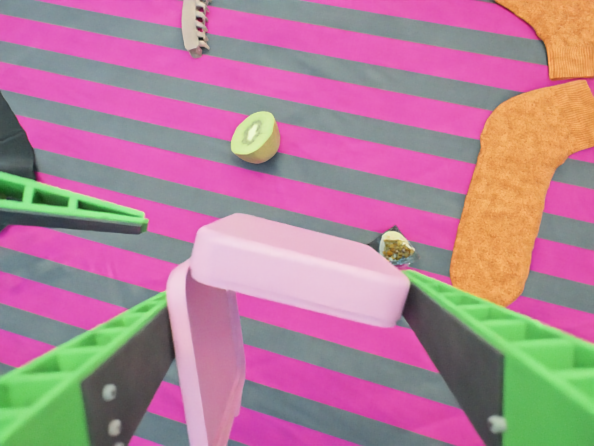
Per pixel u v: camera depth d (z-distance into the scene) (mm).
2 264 471
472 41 444
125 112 480
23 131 488
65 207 147
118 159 472
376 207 431
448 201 424
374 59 454
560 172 415
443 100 439
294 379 417
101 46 495
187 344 121
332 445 404
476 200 413
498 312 98
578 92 417
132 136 474
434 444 394
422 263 418
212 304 169
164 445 422
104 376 81
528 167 412
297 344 421
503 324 88
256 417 416
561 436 60
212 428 147
